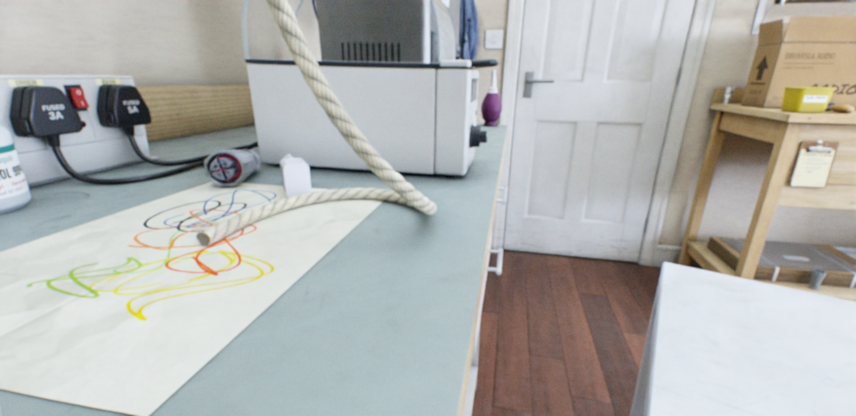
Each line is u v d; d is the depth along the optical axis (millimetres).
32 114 398
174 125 743
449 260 276
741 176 2053
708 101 1976
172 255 276
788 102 1453
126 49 670
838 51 1510
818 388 263
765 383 267
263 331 198
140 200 392
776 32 1563
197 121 794
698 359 288
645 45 1956
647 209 2193
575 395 1346
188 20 786
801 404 250
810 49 1526
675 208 2163
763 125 1596
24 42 535
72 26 590
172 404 156
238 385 165
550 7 1989
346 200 401
